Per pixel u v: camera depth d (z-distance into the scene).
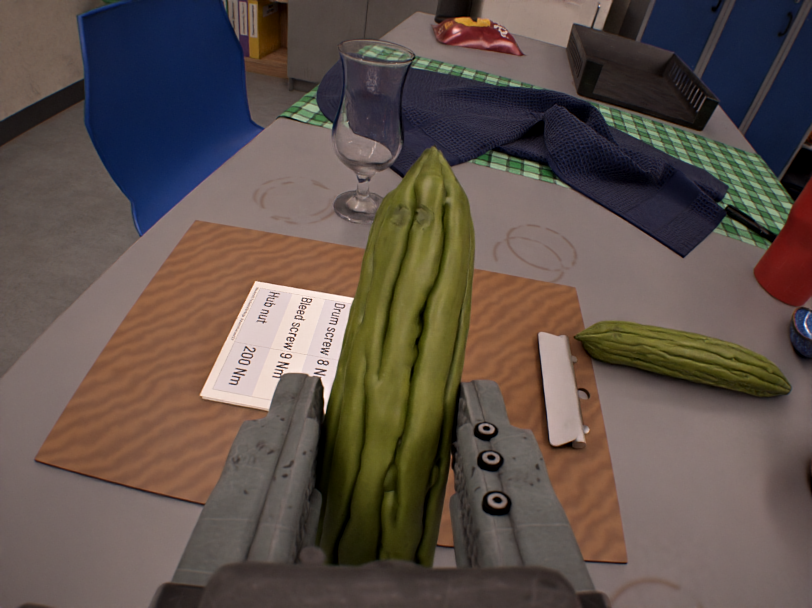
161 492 0.231
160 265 0.353
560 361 0.332
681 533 0.260
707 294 0.439
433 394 0.118
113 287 0.329
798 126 1.907
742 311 0.429
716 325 0.407
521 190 0.521
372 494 0.114
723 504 0.277
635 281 0.434
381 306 0.118
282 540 0.076
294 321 0.328
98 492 0.226
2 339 1.080
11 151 1.689
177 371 0.285
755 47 1.756
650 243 0.488
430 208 0.121
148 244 0.367
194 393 0.277
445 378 0.121
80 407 0.255
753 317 0.426
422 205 0.122
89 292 0.322
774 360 0.386
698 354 0.324
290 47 2.239
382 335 0.118
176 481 0.237
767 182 0.692
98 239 1.402
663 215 0.531
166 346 0.297
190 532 0.223
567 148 0.551
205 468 0.245
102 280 0.332
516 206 0.494
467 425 0.110
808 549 0.258
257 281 0.350
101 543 0.209
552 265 0.430
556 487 0.270
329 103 0.598
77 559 0.201
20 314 1.146
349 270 0.377
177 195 0.849
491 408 0.116
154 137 0.802
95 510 0.220
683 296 0.430
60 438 0.239
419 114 0.582
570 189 0.543
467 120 0.595
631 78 0.968
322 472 0.122
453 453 0.131
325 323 0.331
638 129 0.739
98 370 0.275
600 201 0.528
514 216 0.479
